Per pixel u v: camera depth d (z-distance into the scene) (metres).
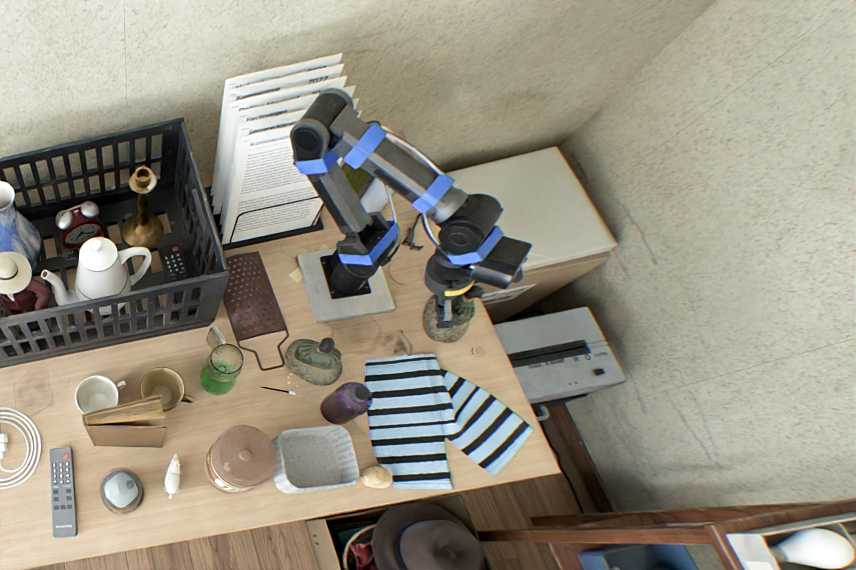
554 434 1.687
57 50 0.941
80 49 0.947
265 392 1.079
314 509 1.000
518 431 1.001
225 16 0.936
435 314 1.049
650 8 1.089
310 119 0.814
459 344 1.066
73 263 1.201
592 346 1.357
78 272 1.022
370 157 0.809
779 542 0.860
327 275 1.120
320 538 1.566
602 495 1.577
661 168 1.261
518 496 1.643
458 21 1.035
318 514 0.997
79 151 1.055
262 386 1.083
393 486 0.985
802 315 1.062
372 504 0.992
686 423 1.317
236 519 1.010
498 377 1.038
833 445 1.055
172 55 0.993
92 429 0.912
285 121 0.938
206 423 1.072
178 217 1.209
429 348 1.070
